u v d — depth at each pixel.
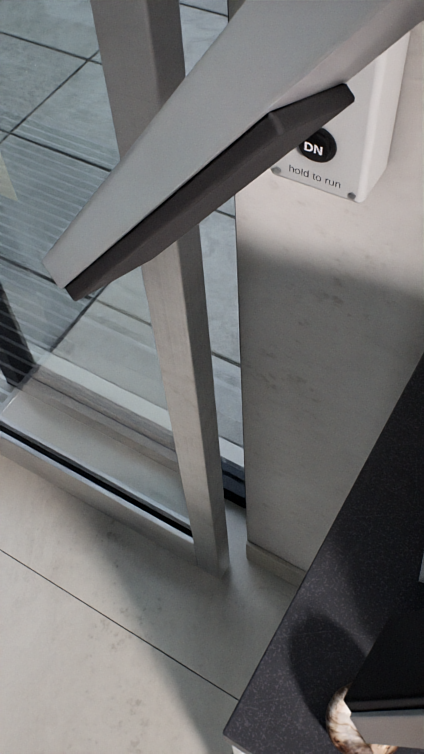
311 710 0.474
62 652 1.401
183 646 1.391
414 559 0.523
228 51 0.057
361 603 0.509
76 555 1.506
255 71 0.057
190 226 0.082
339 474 1.019
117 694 1.352
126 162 0.068
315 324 0.794
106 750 1.302
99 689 1.360
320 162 0.551
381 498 0.550
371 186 0.563
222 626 1.406
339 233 0.673
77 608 1.446
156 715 1.328
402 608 0.505
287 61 0.055
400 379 0.786
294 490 1.137
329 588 0.516
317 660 0.490
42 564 1.501
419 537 0.532
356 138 0.520
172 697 1.343
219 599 1.435
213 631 1.402
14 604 1.459
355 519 0.543
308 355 0.845
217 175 0.064
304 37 0.053
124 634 1.411
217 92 0.059
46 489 1.594
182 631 1.406
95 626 1.424
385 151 0.558
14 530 1.547
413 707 0.078
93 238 0.074
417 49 0.502
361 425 0.895
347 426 0.914
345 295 0.732
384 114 0.514
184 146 0.063
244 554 1.481
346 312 0.751
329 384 0.866
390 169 0.589
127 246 0.073
